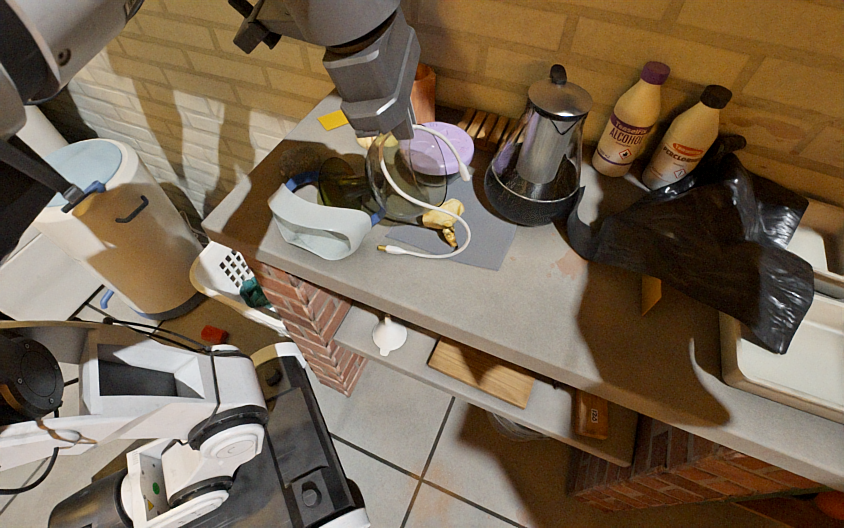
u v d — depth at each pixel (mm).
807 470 417
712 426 432
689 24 511
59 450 452
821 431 421
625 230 543
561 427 838
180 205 1738
